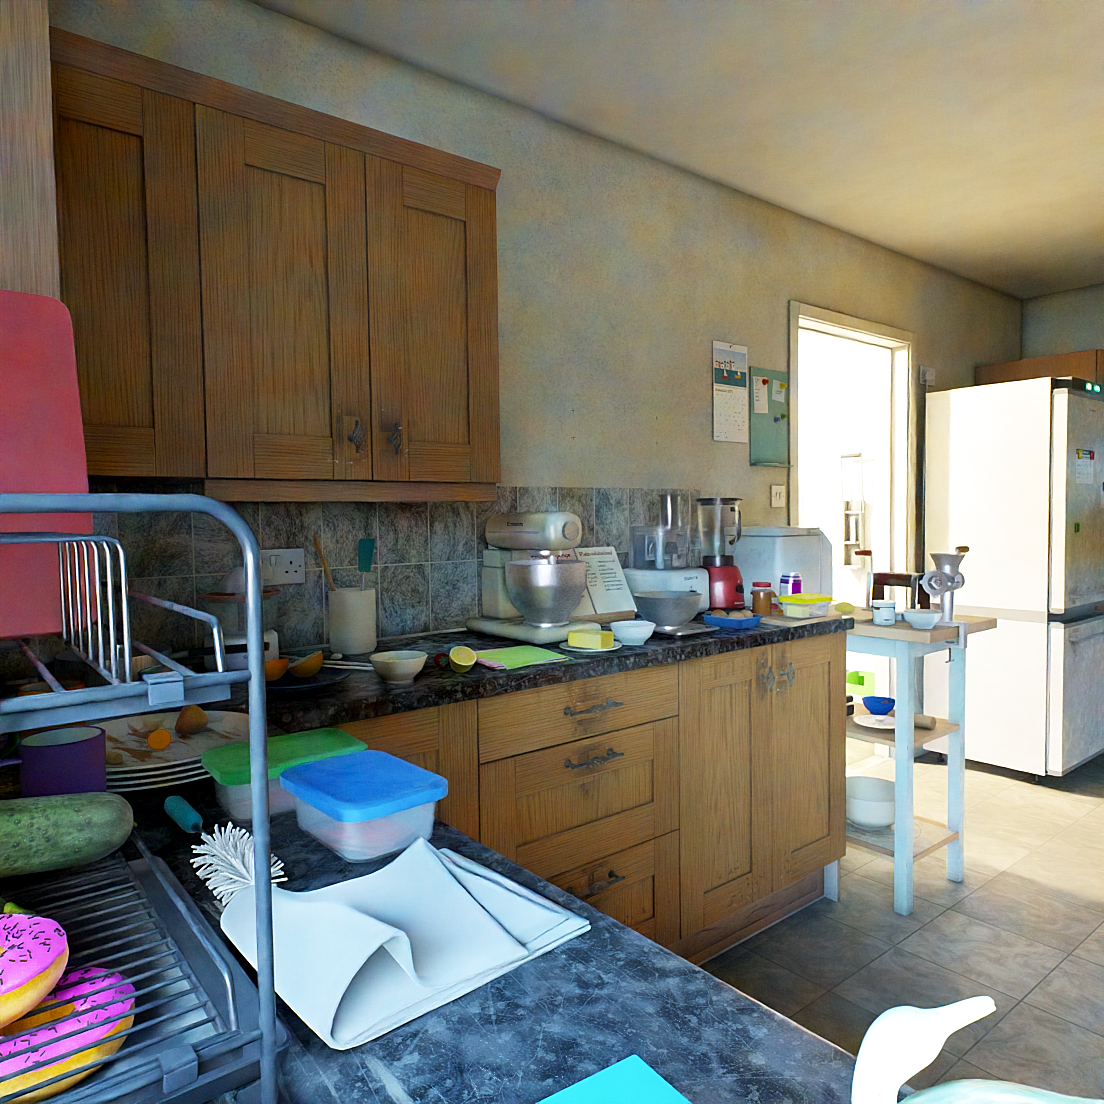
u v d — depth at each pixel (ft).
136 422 4.812
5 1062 1.405
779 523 10.491
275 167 5.268
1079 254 12.427
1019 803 10.884
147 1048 1.593
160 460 4.880
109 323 4.707
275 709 4.451
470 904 2.075
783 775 7.444
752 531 9.259
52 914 1.864
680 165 9.048
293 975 1.674
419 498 6.089
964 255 12.396
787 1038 1.608
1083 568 11.554
